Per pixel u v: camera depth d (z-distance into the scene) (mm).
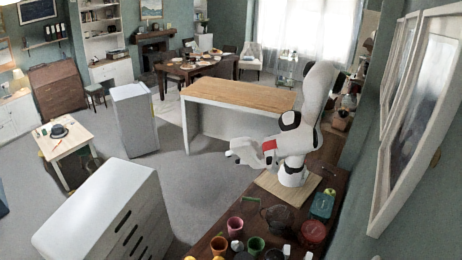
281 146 716
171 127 3482
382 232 328
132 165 1384
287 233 1017
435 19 306
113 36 4341
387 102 772
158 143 2906
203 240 968
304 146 688
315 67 876
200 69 3763
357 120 1350
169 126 3505
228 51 4992
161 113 3866
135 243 1233
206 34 6231
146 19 4575
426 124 277
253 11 5683
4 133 2620
